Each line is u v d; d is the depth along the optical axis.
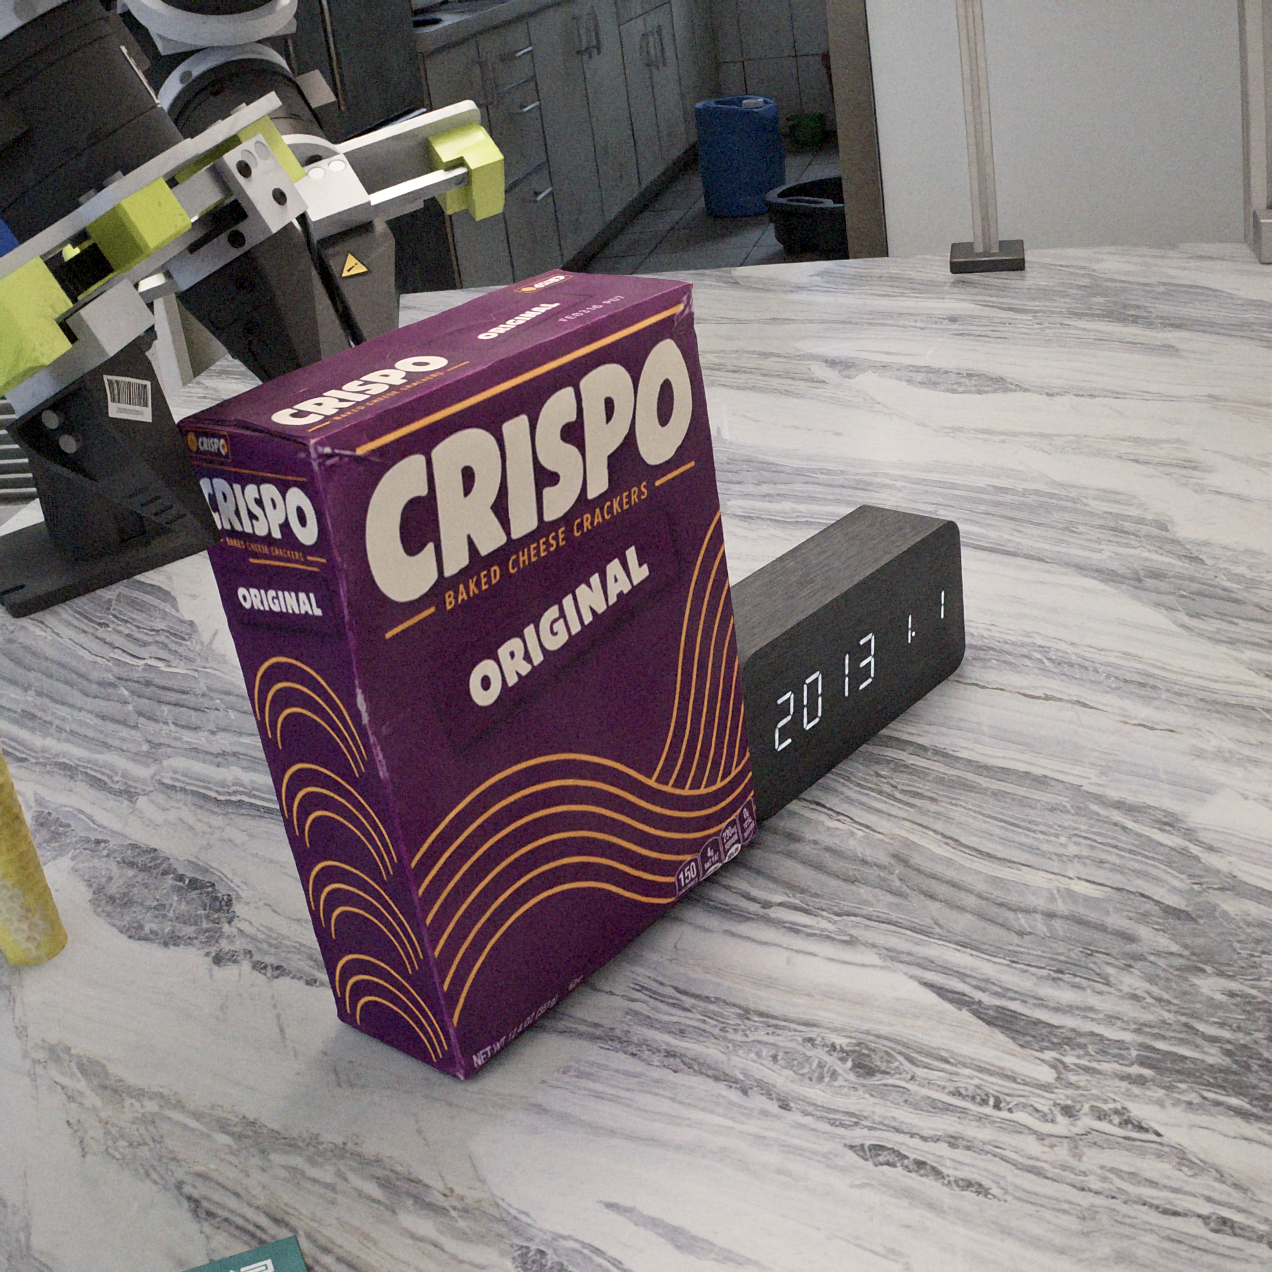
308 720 0.474
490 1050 0.511
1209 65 2.173
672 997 0.539
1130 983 0.512
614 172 4.695
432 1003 0.500
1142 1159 0.442
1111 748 0.639
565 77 4.238
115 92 0.415
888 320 1.208
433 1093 0.510
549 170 4.102
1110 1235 0.419
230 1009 0.561
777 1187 0.455
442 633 0.470
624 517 0.521
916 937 0.550
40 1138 0.508
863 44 2.261
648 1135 0.481
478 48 3.596
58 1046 0.552
